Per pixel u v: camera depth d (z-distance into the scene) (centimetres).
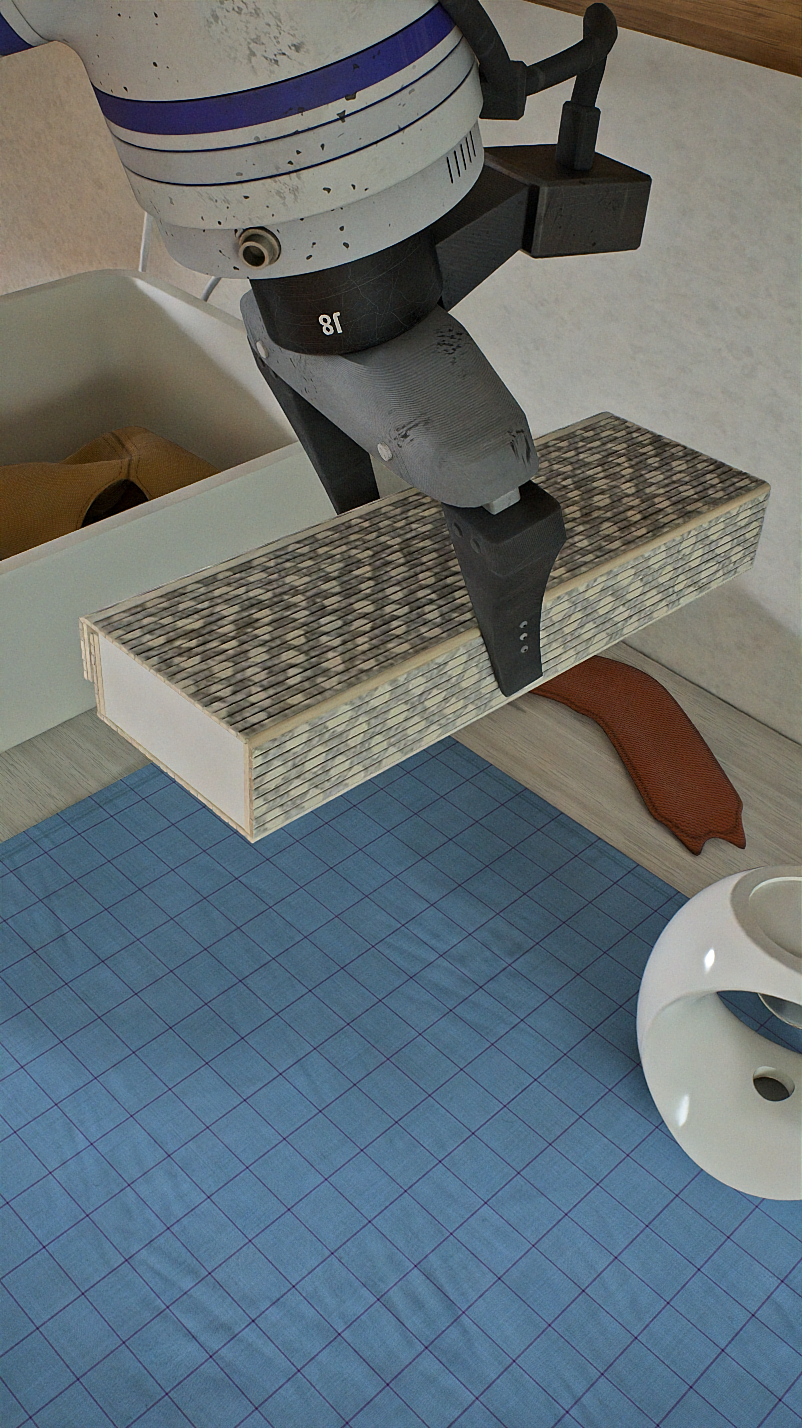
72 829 72.7
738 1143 57.9
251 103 32.3
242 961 66.5
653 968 56.1
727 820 75.5
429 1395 50.8
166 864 71.2
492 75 35.6
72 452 102.2
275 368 45.6
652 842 74.7
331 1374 51.2
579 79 40.4
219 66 31.7
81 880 70.0
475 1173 58.2
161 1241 55.0
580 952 68.1
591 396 82.6
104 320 99.4
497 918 69.6
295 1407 50.2
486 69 35.3
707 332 74.8
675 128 71.0
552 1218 56.8
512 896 70.8
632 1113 61.0
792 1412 51.0
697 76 68.8
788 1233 56.8
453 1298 53.8
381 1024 64.0
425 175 35.2
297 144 33.0
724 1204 57.7
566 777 78.4
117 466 85.1
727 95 68.1
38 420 99.1
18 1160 57.4
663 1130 60.4
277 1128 59.4
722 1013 60.5
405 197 35.1
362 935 68.2
